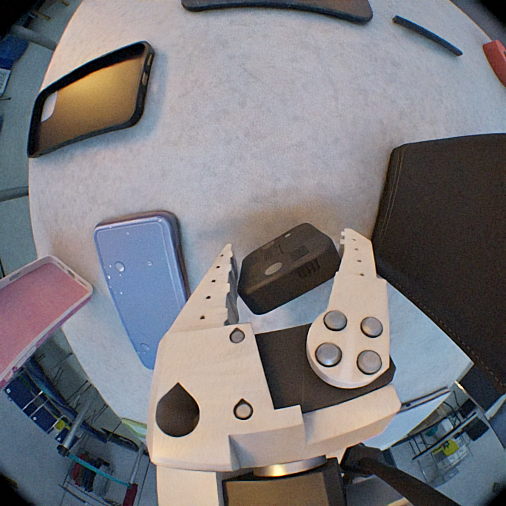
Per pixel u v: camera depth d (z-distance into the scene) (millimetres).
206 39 83
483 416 1801
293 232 121
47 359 1370
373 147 112
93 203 122
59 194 116
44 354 1339
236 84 98
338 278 59
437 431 2138
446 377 228
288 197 125
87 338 172
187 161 116
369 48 81
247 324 54
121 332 165
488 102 74
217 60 91
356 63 89
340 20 72
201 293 77
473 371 483
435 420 1668
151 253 125
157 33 75
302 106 104
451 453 1094
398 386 211
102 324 162
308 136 111
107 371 192
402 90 93
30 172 105
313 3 61
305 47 86
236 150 114
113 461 1719
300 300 151
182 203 125
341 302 51
